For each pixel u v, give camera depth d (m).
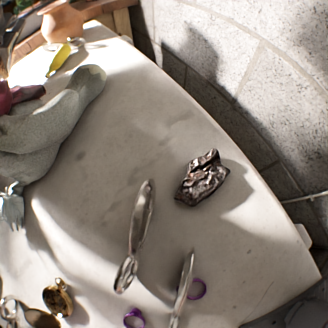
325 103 0.184
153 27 0.497
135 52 0.266
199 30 0.344
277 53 0.219
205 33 0.336
